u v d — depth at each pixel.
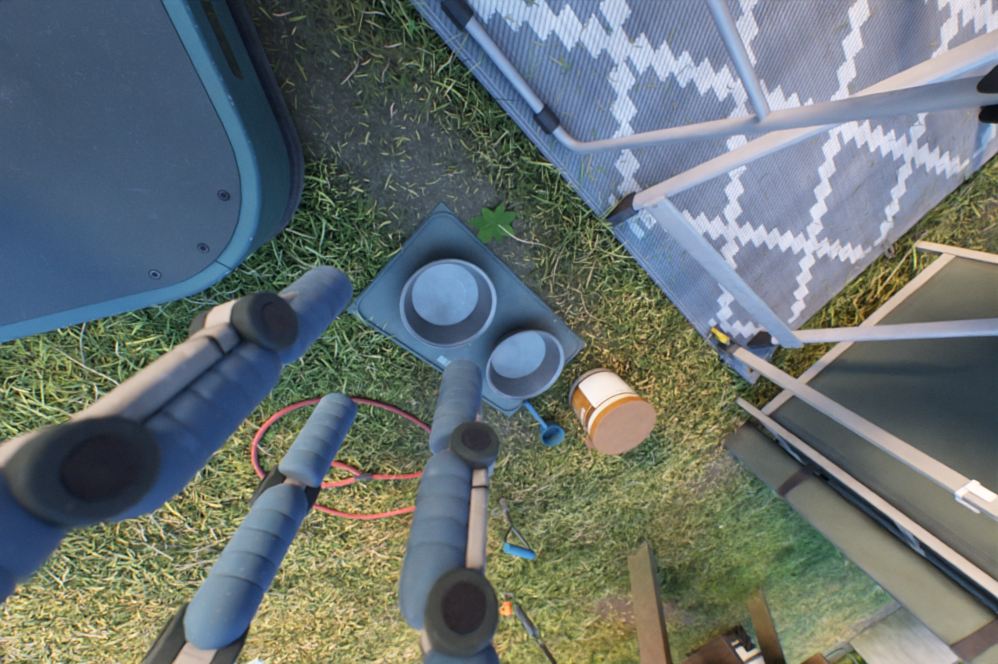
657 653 1.129
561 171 0.601
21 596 0.726
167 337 0.549
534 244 0.655
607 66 0.542
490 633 0.067
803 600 2.292
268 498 0.110
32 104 0.236
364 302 0.619
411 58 0.481
